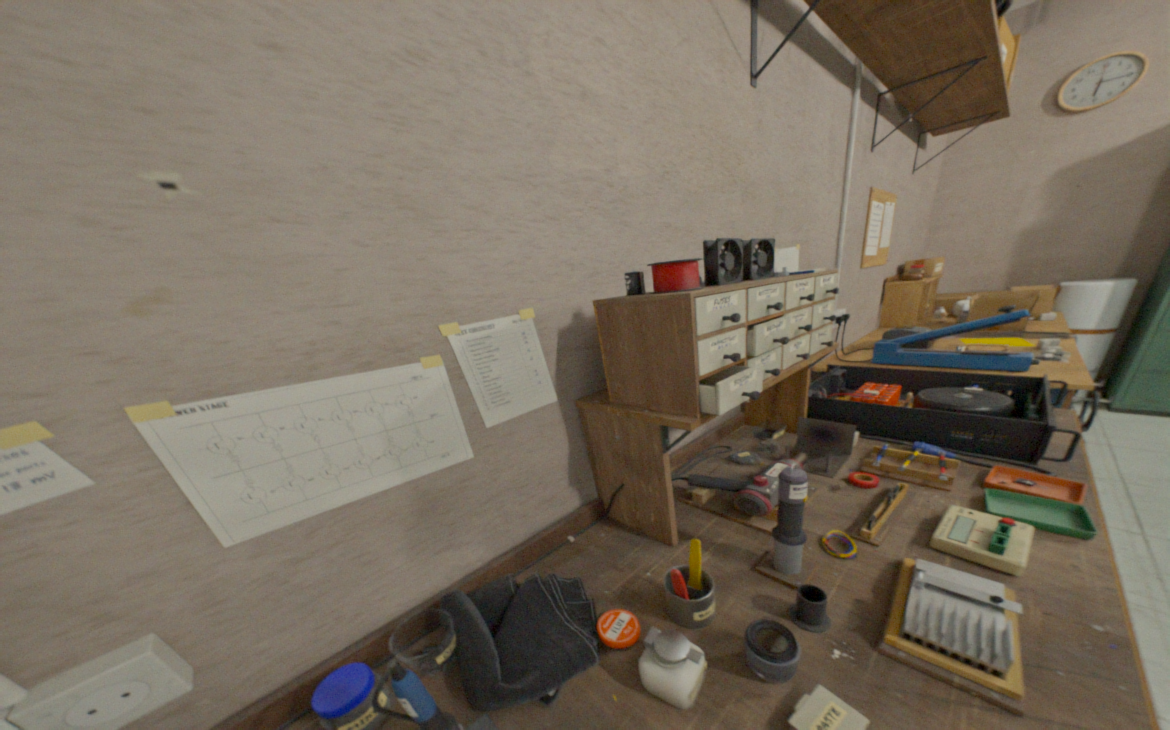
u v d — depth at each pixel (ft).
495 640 1.772
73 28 1.000
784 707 1.494
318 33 1.318
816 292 2.668
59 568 1.176
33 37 0.965
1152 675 3.253
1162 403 7.479
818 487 2.926
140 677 1.264
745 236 3.581
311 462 1.568
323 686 1.532
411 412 1.803
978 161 8.746
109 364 1.159
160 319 1.210
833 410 3.785
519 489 2.359
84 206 1.069
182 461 1.308
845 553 2.199
